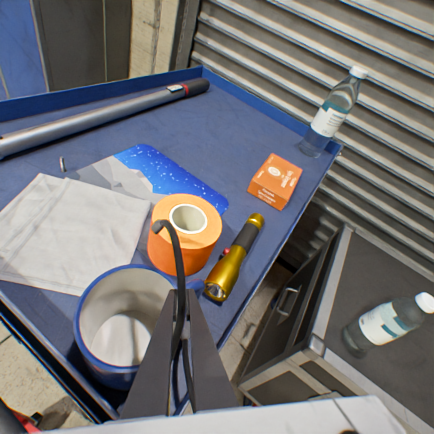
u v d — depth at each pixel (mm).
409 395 555
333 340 589
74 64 1103
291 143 690
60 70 1070
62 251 302
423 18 764
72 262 297
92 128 482
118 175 417
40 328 249
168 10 1085
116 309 263
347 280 729
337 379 562
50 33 964
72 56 1077
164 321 140
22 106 434
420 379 589
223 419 63
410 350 633
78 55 1095
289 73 1031
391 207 1072
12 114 429
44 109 468
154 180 434
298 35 949
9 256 281
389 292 747
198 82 703
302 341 602
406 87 858
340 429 62
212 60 1178
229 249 357
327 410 67
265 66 1067
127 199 381
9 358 874
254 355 928
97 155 437
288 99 1083
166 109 614
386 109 915
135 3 1152
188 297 170
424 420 529
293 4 910
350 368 555
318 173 623
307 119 1075
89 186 373
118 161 440
